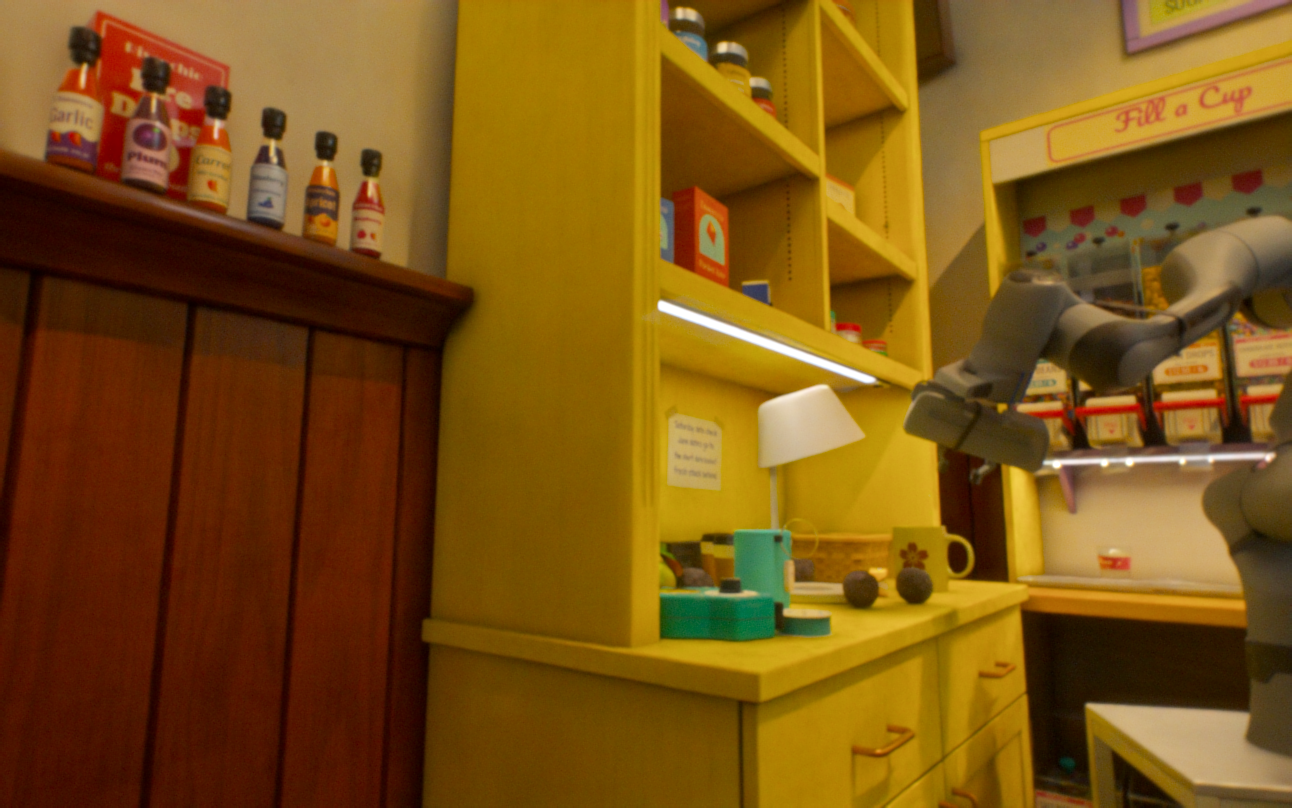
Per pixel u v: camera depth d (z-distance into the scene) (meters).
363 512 0.984
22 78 0.757
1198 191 1.917
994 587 1.493
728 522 1.639
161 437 0.805
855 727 0.877
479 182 1.083
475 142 1.101
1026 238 2.163
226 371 0.864
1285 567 1.052
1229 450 1.639
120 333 0.783
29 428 0.718
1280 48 1.599
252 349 0.889
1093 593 1.578
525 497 0.944
